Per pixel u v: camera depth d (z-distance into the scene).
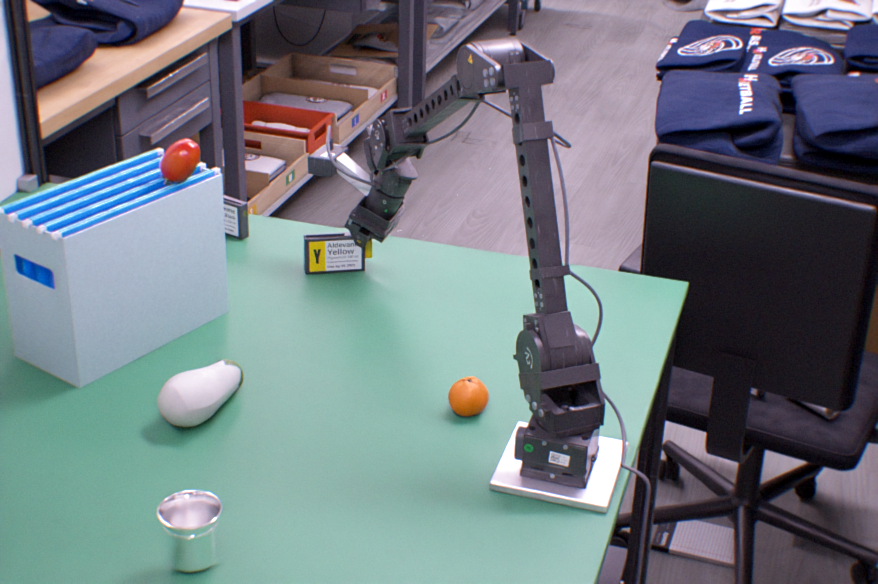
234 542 1.650
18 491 1.733
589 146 5.173
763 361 2.468
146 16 3.179
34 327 1.977
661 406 2.389
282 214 4.529
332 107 4.730
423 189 4.753
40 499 1.719
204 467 1.791
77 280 1.895
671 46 3.516
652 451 2.436
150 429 1.869
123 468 1.784
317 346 2.089
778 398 2.686
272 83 4.887
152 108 3.186
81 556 1.619
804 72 3.268
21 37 2.482
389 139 2.139
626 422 1.916
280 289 2.258
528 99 1.711
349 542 1.656
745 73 3.263
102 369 1.987
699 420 2.656
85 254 1.893
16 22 2.470
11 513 1.691
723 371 2.496
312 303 2.216
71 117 2.804
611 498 1.751
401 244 2.429
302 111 4.527
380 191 2.225
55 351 1.966
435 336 2.127
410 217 4.533
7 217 1.916
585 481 1.747
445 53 5.565
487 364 2.052
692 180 2.362
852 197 2.259
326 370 2.024
